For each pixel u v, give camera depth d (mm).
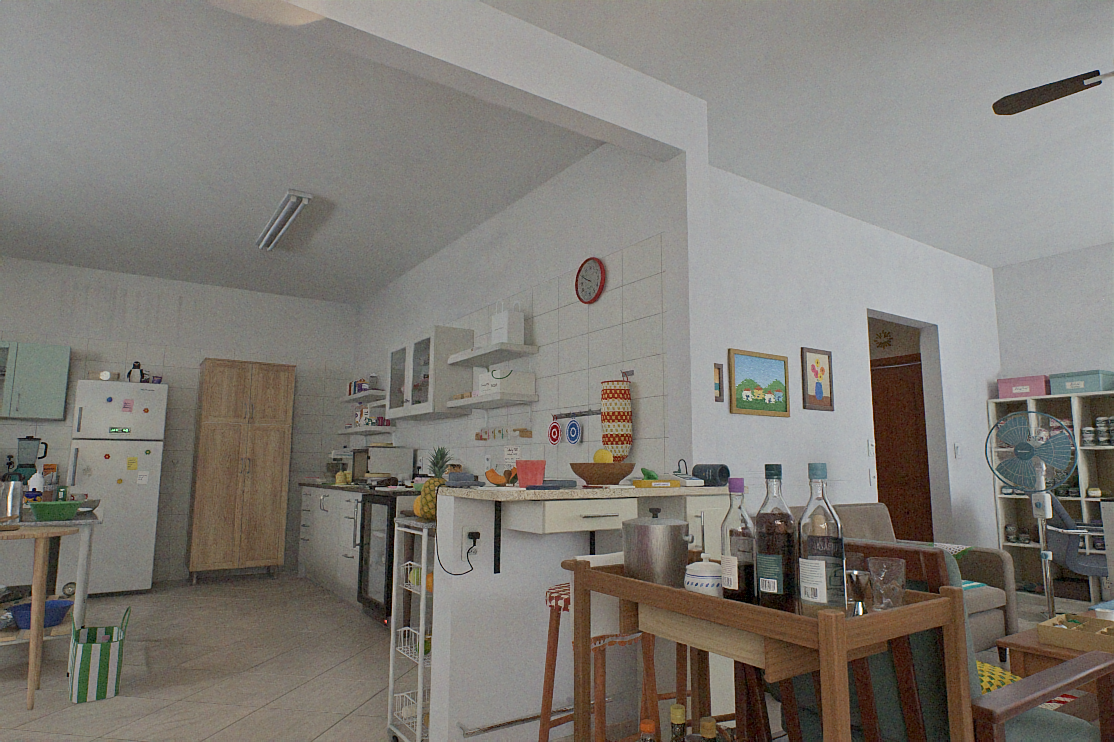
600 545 2598
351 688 3181
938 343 5265
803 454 4138
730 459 3761
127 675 3364
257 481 6217
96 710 2883
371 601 4420
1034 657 2371
